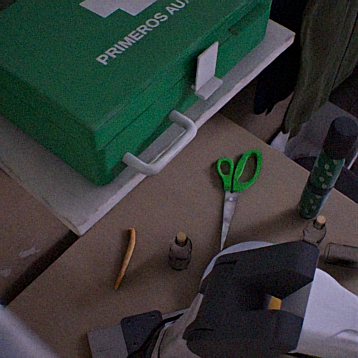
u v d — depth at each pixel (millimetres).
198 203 980
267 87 1158
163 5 504
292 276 409
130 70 449
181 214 965
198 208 974
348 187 1366
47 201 482
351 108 2148
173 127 538
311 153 1905
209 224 955
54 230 925
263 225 958
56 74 444
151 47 467
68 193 488
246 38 570
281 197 995
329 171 824
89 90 434
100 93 432
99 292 871
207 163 1034
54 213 488
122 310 855
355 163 1979
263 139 1715
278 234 948
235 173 1009
